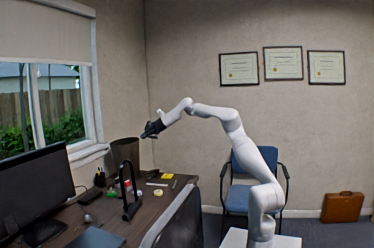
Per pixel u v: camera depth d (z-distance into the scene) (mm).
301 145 1784
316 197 1800
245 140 767
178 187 1360
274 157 1795
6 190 655
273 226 578
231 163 1955
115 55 1652
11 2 759
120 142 1588
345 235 1440
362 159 1586
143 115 2122
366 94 1492
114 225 941
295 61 1671
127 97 1844
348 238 1389
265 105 1841
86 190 1279
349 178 1656
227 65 1881
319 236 1533
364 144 1562
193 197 719
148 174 1490
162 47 2069
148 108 2223
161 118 1165
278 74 1743
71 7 1135
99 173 1367
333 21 1487
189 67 2015
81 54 1321
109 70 1588
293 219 1875
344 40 1485
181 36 1985
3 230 605
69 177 1015
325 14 1500
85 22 1325
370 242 1239
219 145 2051
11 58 819
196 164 2166
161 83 2140
